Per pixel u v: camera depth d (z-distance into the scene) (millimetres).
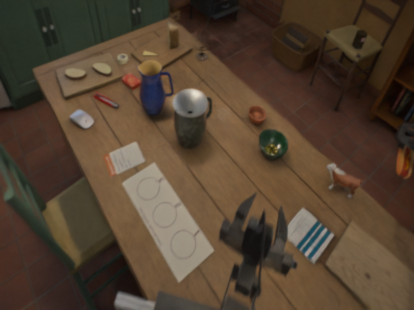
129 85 1353
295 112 2562
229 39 3217
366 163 2253
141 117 1255
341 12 2722
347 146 2350
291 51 2792
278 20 3325
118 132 1195
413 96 2450
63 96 1307
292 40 2936
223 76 1459
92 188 1029
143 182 1053
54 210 1339
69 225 1299
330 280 880
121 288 1612
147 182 1054
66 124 1206
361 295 840
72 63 1457
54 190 1961
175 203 1008
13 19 2043
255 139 1213
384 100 2542
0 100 2273
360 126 2499
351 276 871
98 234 1281
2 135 2224
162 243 919
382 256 914
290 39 2952
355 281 863
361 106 2659
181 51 1537
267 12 3402
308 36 3040
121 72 1434
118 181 1052
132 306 778
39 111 2399
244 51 3100
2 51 2101
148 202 1005
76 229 1290
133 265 875
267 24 3464
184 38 1652
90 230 1290
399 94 2536
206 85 1410
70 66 1409
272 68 2941
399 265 900
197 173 1092
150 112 1240
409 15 2291
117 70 1410
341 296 854
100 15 2431
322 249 922
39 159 2108
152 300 820
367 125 2511
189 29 3299
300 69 2920
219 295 838
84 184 1431
